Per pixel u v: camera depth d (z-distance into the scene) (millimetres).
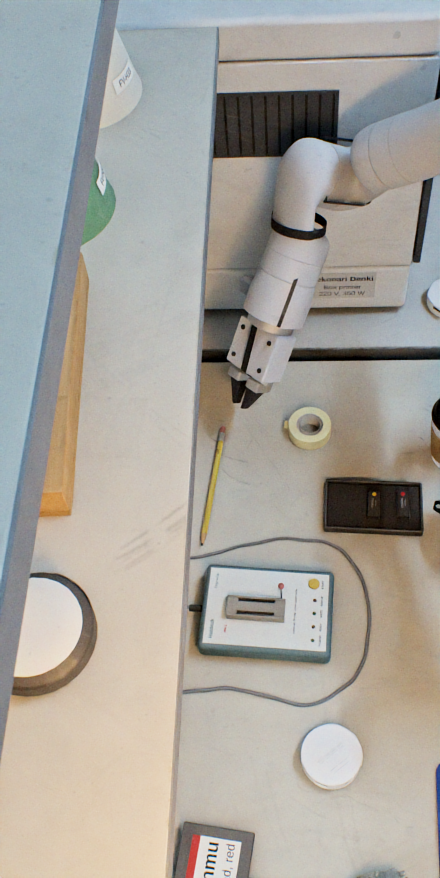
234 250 1251
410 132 928
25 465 231
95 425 639
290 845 978
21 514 227
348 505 1180
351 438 1241
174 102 816
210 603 1094
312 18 973
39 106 303
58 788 512
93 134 313
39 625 538
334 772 996
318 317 1354
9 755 523
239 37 990
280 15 975
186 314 687
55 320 261
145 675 543
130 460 622
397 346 1318
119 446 629
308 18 973
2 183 285
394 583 1128
